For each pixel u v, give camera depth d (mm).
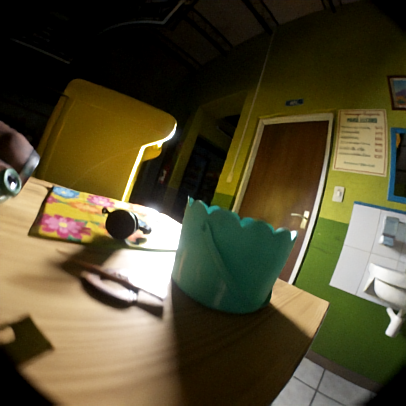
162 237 429
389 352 456
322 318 209
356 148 1002
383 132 850
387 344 492
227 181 1912
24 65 1801
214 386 78
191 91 3537
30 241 148
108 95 724
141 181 4125
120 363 75
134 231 293
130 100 775
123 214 272
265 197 1608
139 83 4011
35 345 51
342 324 759
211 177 4423
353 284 806
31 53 1943
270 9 1746
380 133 867
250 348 128
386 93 830
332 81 1223
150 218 616
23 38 1077
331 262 966
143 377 71
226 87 2522
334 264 946
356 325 692
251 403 66
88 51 1580
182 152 2971
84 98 674
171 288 207
